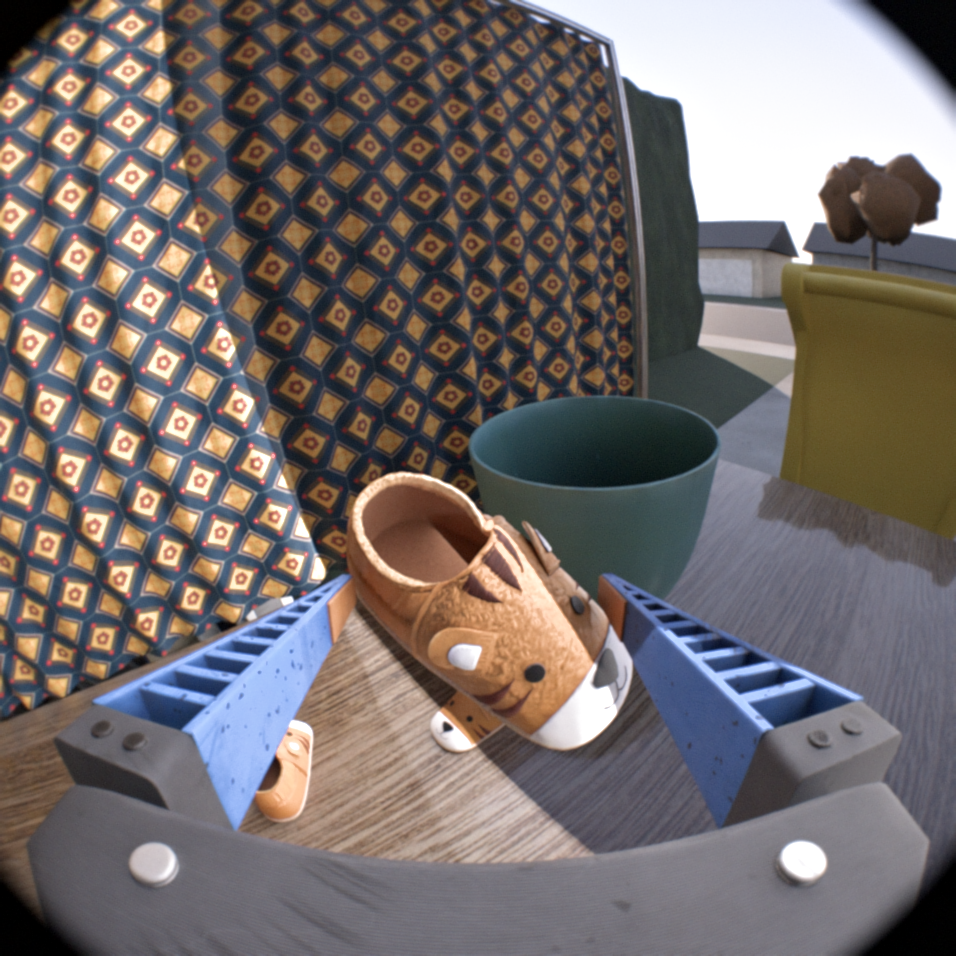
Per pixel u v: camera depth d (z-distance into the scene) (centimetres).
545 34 59.5
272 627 10.1
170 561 52.7
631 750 36.0
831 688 5.7
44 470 38.9
